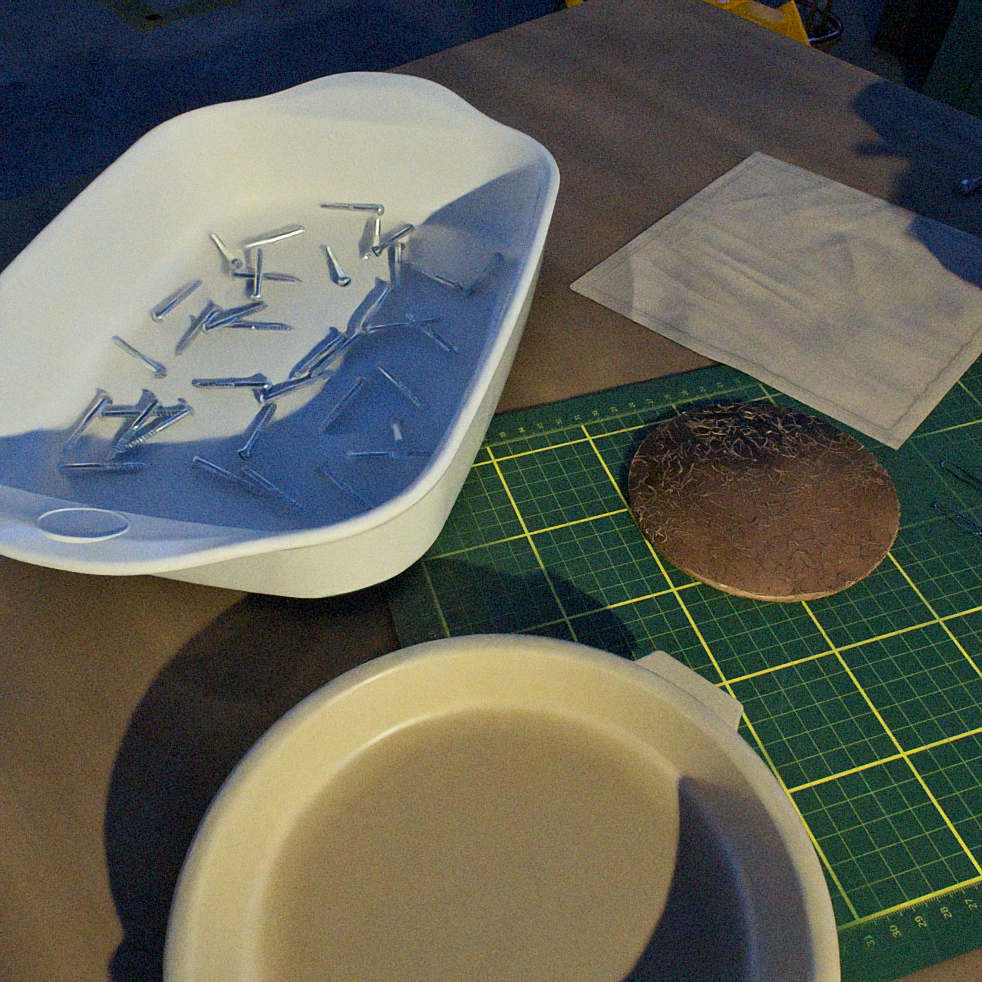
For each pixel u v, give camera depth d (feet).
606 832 1.036
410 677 1.062
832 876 1.031
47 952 0.997
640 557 1.314
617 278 1.735
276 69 7.412
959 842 1.054
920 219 1.850
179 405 1.493
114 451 1.412
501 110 2.150
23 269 1.409
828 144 2.043
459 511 1.371
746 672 1.196
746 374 1.556
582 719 1.120
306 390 1.508
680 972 0.944
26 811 1.096
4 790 1.113
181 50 7.640
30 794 1.109
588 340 1.628
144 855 1.062
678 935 0.967
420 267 1.716
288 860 1.020
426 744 1.106
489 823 1.044
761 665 1.202
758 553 1.296
